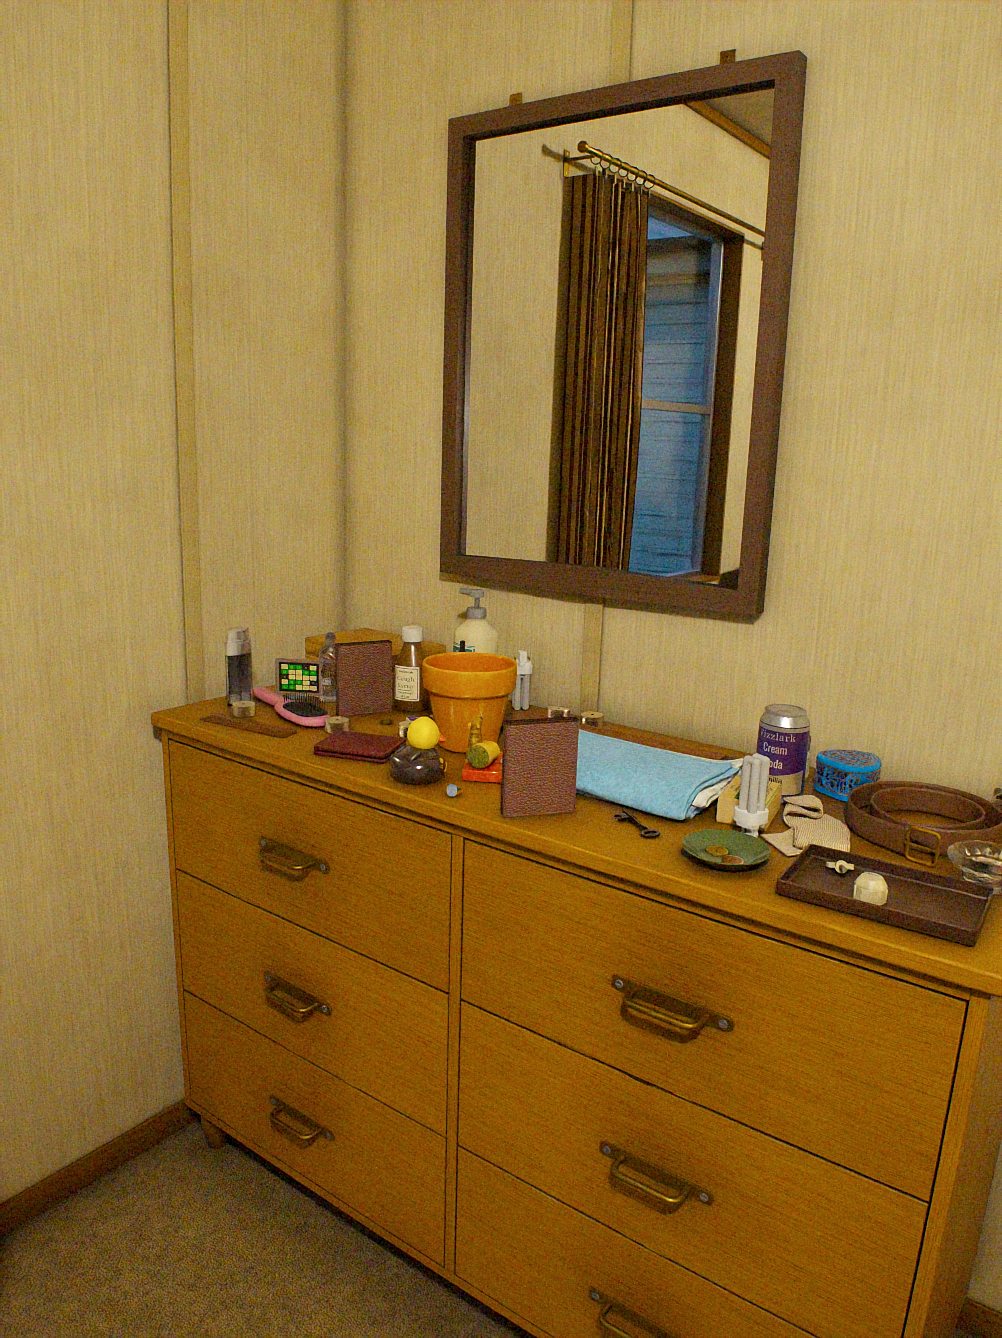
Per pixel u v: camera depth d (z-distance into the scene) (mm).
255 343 1712
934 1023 928
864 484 1345
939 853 1134
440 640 1858
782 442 1404
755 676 1490
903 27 1211
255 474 1761
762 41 1319
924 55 1203
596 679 1656
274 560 1830
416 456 1817
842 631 1399
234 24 1563
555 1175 1260
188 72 1514
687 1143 1126
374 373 1845
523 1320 1345
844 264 1309
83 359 1462
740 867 1069
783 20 1297
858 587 1374
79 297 1439
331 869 1422
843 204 1296
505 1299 1360
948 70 1190
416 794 1287
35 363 1403
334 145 1775
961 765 1329
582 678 1673
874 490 1338
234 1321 1440
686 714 1572
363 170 1779
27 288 1374
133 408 1544
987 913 986
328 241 1804
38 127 1343
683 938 1083
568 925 1177
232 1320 1442
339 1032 1477
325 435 1879
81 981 1634
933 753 1350
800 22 1285
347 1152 1519
